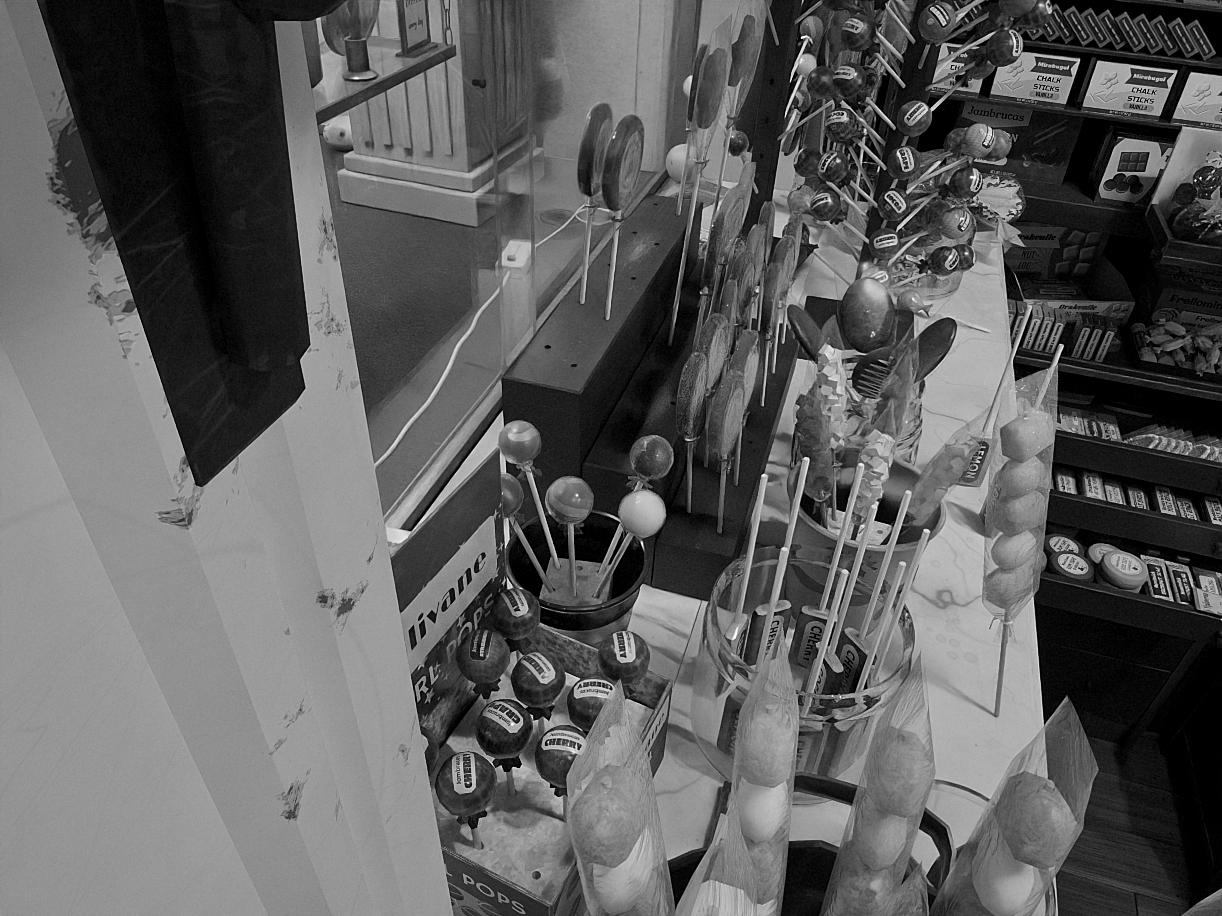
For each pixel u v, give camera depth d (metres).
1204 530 1.343
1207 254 1.128
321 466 0.109
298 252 0.083
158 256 0.076
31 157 0.063
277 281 0.081
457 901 0.483
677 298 0.774
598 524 0.654
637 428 0.702
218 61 0.067
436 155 1.307
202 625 0.095
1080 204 1.318
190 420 0.084
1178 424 1.548
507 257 1.193
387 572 0.134
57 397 0.074
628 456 0.672
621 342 0.707
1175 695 1.803
